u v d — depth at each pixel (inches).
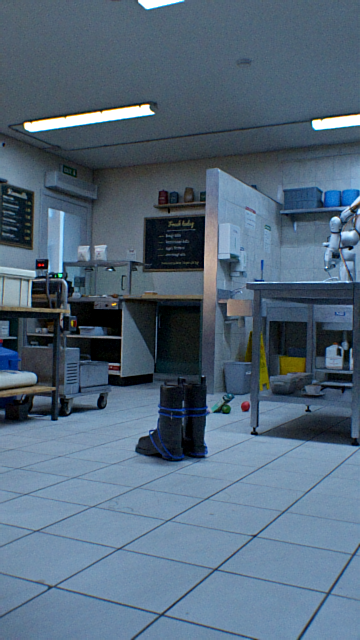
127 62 201.36
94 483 99.50
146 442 121.92
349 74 206.51
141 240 330.49
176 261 320.51
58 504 87.66
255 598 59.06
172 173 322.92
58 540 73.32
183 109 244.26
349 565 67.85
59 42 188.09
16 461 113.53
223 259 232.04
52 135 282.93
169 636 51.51
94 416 169.49
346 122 244.71
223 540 74.69
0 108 248.38
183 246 318.87
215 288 229.39
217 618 54.86
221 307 234.40
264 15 168.62
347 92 222.36
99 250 265.49
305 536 76.86
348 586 62.34
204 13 168.35
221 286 234.03
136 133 276.81
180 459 117.36
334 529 79.78
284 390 148.62
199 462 116.42
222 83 216.93
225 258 228.60
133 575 63.70
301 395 147.18
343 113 244.28
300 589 61.33
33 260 302.22
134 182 332.98
